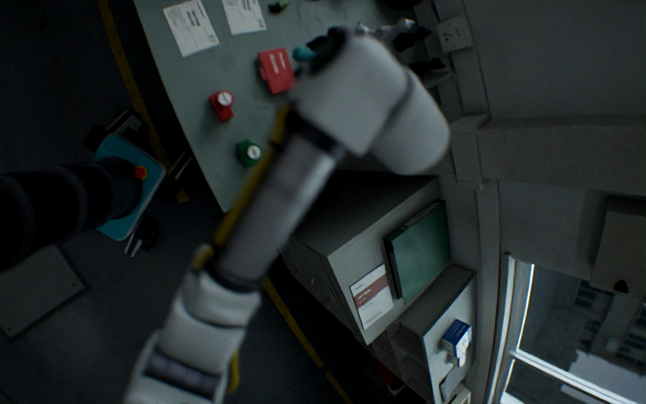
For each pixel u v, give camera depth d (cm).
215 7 35.7
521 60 47.9
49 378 70.7
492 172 61.1
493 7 45.6
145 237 71.9
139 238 71.7
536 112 51.6
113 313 91.9
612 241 40.4
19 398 58.3
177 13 32.4
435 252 90.3
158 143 95.8
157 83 90.3
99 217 39.3
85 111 74.9
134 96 85.8
